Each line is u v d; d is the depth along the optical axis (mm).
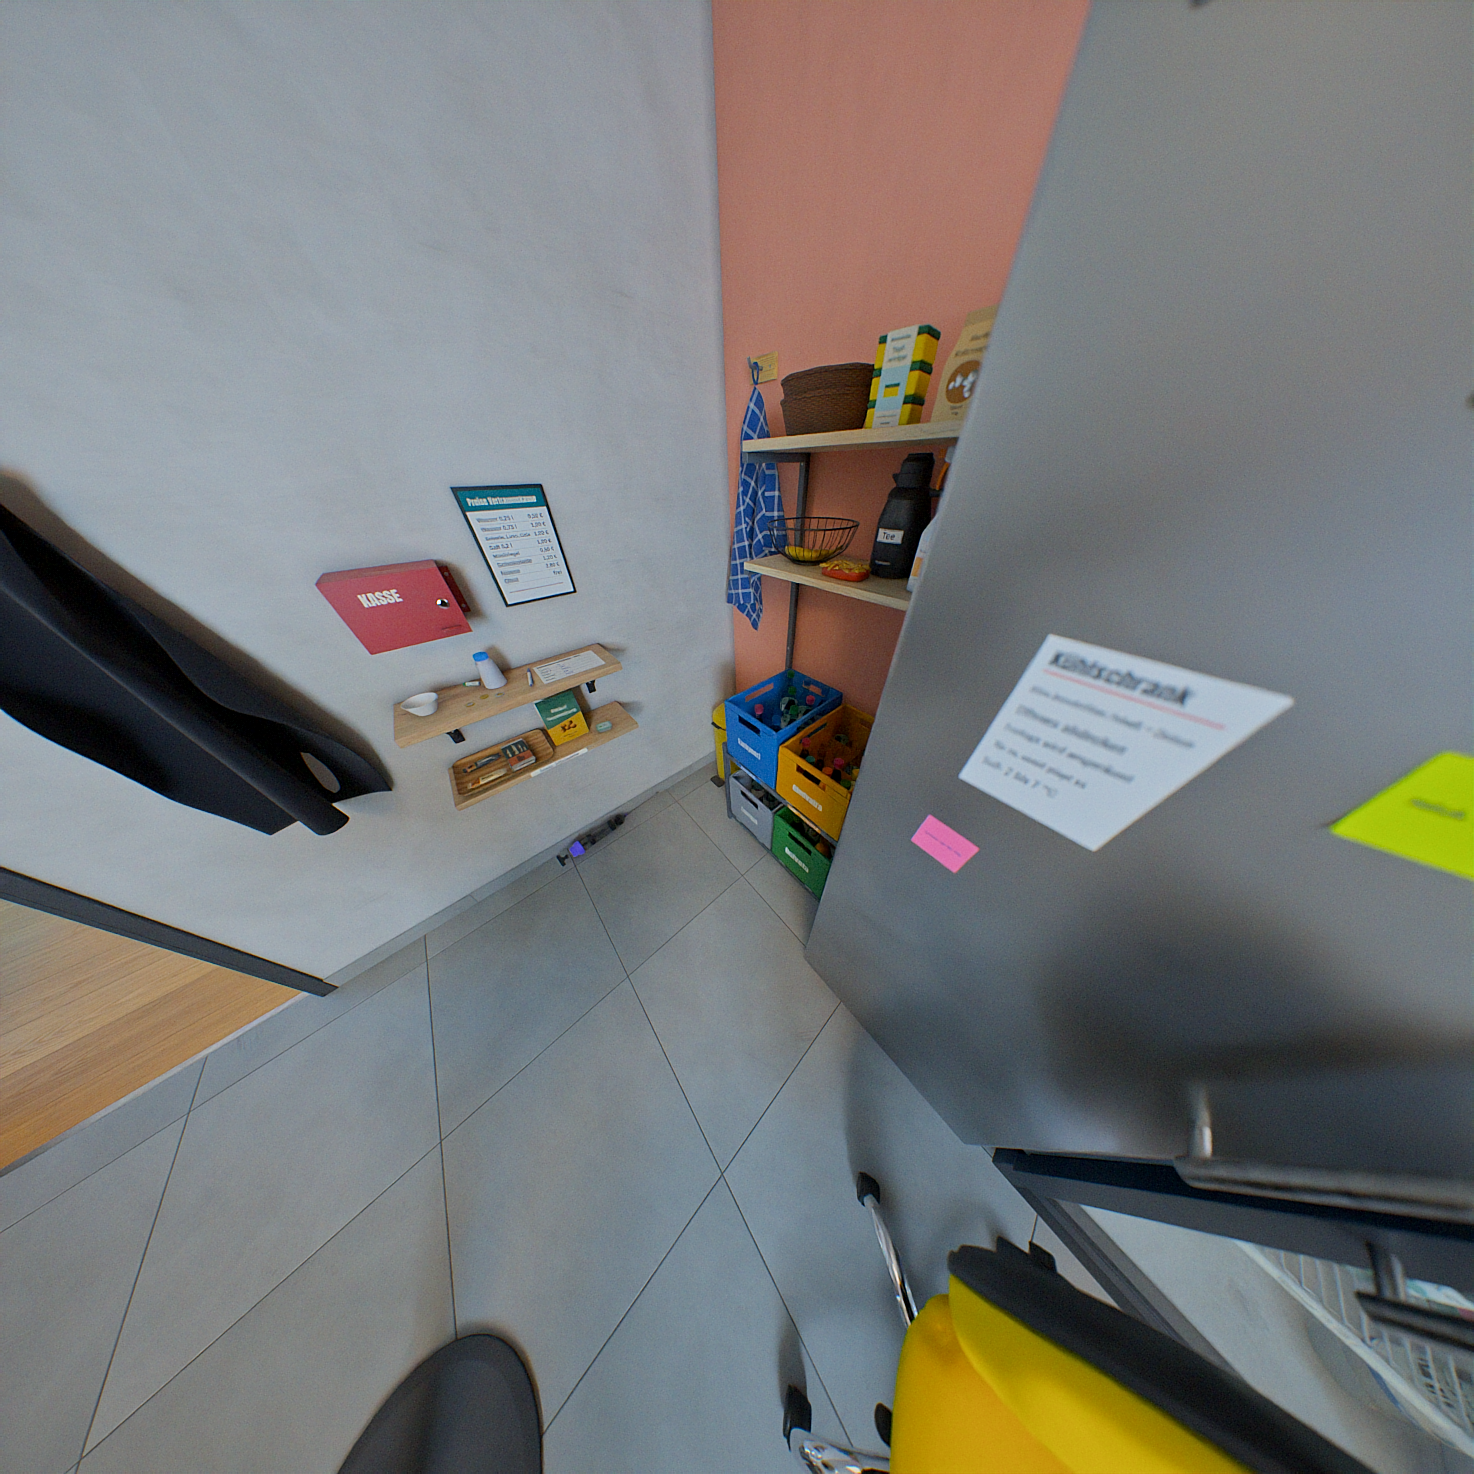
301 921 1081
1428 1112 268
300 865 1014
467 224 706
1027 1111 643
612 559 1205
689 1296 769
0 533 510
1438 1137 269
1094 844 366
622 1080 1044
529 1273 795
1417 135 151
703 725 1963
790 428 845
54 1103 1027
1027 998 527
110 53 464
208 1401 691
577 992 1223
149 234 526
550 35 671
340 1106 1012
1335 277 174
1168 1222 526
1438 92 145
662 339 1011
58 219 486
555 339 866
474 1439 649
